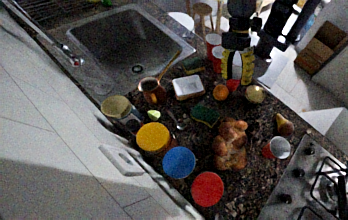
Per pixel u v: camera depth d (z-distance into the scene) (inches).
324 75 76.31
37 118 6.46
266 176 19.88
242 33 9.35
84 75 20.13
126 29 30.01
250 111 23.75
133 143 17.97
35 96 7.93
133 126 15.02
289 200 17.87
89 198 5.14
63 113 9.18
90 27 25.00
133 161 11.62
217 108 22.68
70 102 12.02
